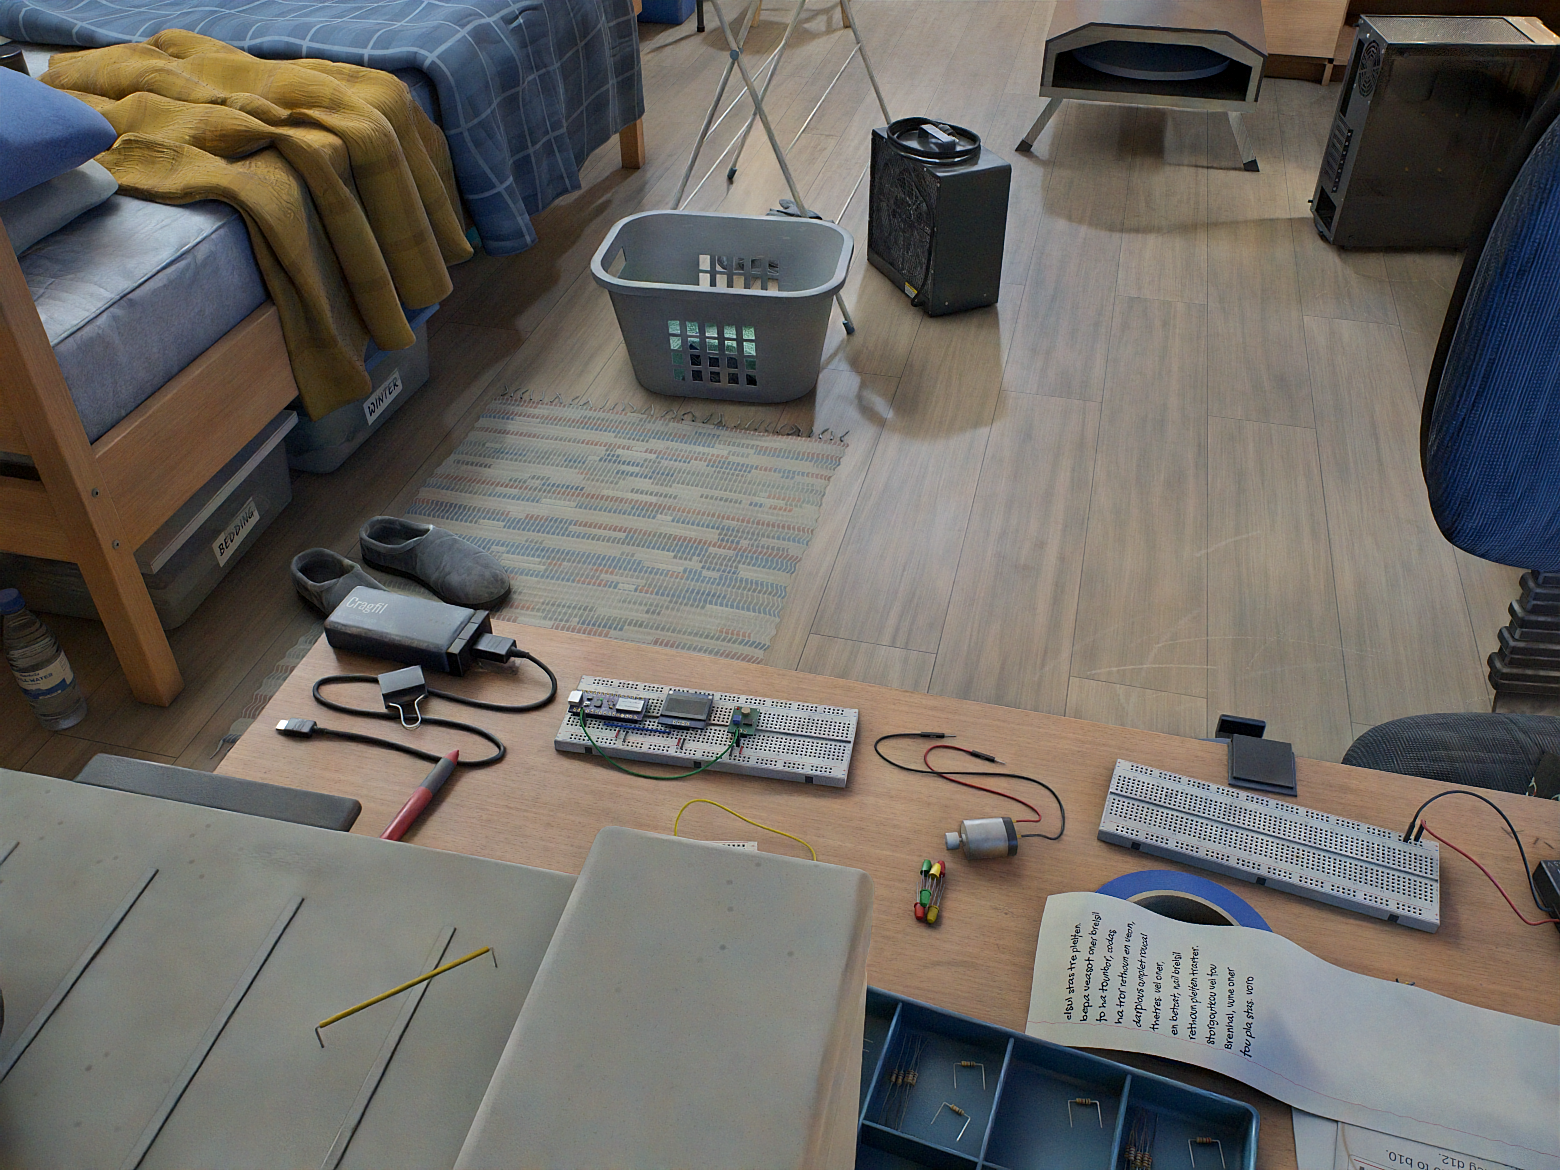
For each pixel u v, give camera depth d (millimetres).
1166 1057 570
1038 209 3137
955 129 2676
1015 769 728
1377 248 2960
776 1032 267
